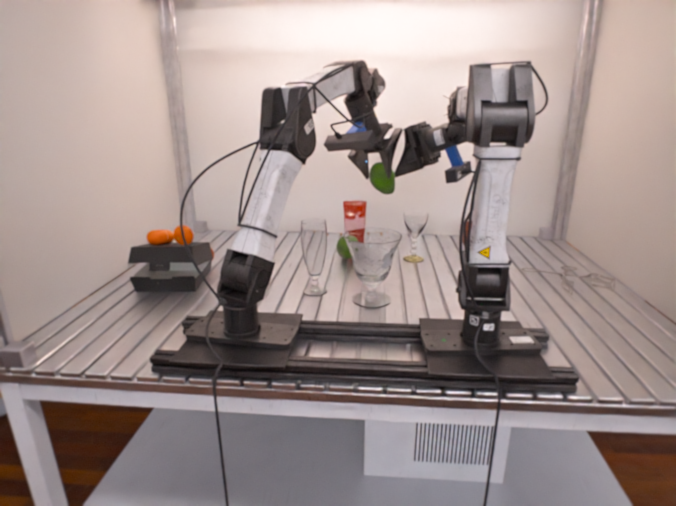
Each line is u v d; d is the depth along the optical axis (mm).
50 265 963
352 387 741
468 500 1083
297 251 1418
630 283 1121
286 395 756
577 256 1360
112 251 1194
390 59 1423
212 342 809
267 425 1344
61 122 985
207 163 1582
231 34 1440
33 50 895
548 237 1521
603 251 1261
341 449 1249
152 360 772
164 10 1405
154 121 1401
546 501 1077
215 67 1477
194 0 1417
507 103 678
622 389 727
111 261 1191
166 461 1207
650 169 1047
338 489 1118
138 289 1113
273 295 1095
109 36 1151
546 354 832
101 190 1139
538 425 743
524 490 1109
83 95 1056
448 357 758
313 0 1388
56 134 970
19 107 865
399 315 990
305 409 774
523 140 674
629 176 1136
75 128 1032
